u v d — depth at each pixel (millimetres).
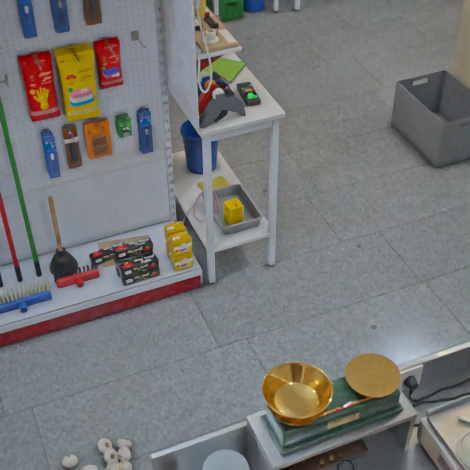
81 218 4003
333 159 4854
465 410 2264
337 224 4416
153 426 3457
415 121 4849
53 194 3854
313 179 4712
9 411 3519
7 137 3475
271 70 5622
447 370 2469
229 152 4915
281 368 2125
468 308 3949
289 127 5107
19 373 3673
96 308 3870
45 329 3824
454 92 4993
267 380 2097
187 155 4337
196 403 3544
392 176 4728
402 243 4299
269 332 3844
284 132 5067
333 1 6394
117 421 3477
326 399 2060
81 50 3412
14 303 3739
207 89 3340
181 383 3625
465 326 3863
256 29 6063
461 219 4439
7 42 3313
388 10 6274
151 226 4198
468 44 4823
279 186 4666
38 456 3352
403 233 4358
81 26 3395
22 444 3395
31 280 3912
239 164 4825
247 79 3786
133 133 3816
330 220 4442
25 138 3610
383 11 6262
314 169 4783
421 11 6257
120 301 3903
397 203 4545
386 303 3978
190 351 3761
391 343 3789
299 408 2078
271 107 3609
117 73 3533
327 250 4263
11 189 3747
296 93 5401
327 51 5812
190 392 3588
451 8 6291
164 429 3445
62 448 3379
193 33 3174
